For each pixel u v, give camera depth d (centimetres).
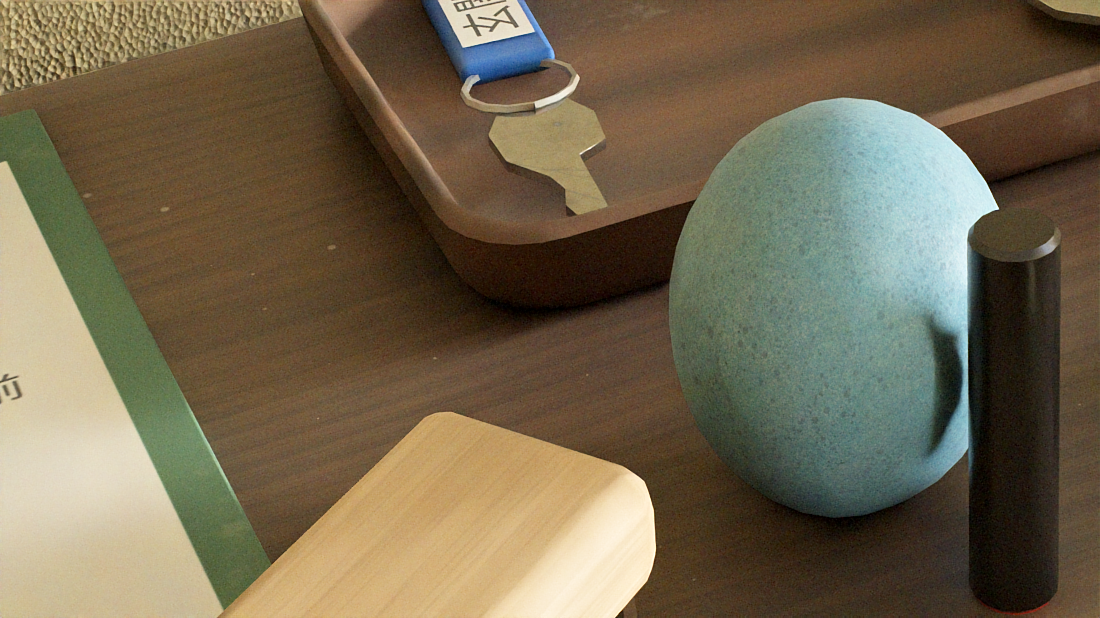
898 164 45.4
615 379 52.6
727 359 45.1
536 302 54.2
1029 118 56.1
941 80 60.1
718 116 59.8
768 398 44.7
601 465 42.6
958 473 49.1
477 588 40.3
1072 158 57.9
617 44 63.1
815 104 47.1
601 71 62.0
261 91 64.1
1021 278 43.1
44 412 52.7
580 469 42.5
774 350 44.5
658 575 47.5
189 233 58.9
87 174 61.5
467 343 54.2
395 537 41.5
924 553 47.3
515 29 62.2
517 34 62.0
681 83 61.2
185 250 58.3
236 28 68.0
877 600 46.3
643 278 54.6
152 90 64.6
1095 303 53.2
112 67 65.9
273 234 58.5
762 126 47.1
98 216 59.9
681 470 50.0
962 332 45.1
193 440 51.5
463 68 61.1
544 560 40.7
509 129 58.6
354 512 42.1
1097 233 55.4
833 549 47.6
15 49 66.2
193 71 65.3
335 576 40.8
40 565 48.6
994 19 62.3
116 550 48.8
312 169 60.7
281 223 58.8
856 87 60.3
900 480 45.8
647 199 53.7
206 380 54.0
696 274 45.8
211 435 52.4
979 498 45.1
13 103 64.8
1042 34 61.5
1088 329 52.5
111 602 47.5
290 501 50.3
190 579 47.9
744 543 48.0
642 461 50.3
